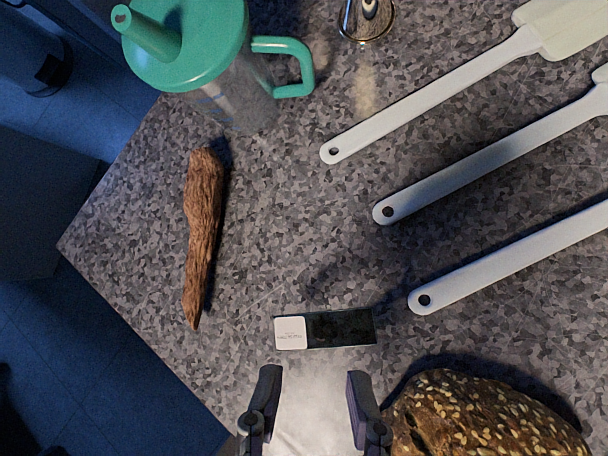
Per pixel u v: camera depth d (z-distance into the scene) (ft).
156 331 0.783
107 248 0.847
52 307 4.491
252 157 0.779
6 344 4.603
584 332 0.578
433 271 0.651
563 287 0.595
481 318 0.620
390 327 0.657
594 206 0.575
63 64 4.940
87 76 4.871
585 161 0.611
